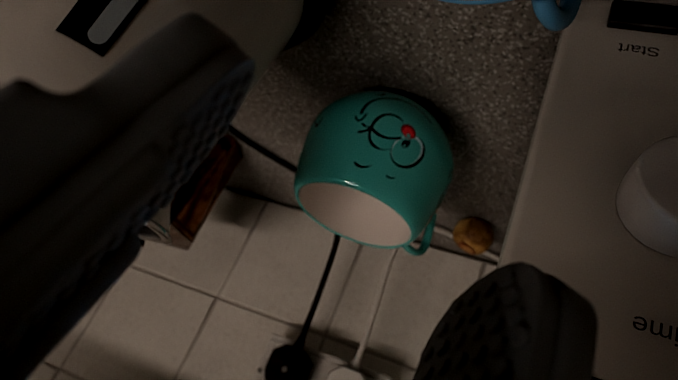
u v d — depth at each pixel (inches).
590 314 2.76
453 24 13.86
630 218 7.43
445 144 15.80
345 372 21.43
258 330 25.34
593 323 2.73
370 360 23.67
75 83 9.19
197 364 24.97
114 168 2.02
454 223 23.23
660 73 9.02
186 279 27.51
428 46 14.87
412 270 25.58
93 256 2.45
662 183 7.03
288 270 26.75
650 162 7.22
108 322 26.98
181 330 26.04
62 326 2.50
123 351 25.99
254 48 11.99
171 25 2.53
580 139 8.60
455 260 25.47
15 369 2.32
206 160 23.27
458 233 21.71
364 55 16.21
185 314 26.46
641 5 9.70
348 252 26.69
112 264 2.72
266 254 27.46
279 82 19.19
